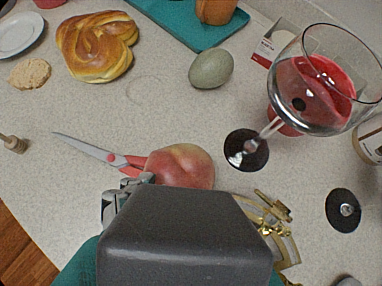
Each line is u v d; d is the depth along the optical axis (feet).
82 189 0.837
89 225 0.793
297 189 0.975
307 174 1.011
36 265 2.991
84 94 0.992
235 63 1.199
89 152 0.867
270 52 1.117
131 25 1.029
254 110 1.099
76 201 0.817
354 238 0.925
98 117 0.960
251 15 1.390
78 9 1.196
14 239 3.063
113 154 0.880
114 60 0.941
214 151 0.983
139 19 1.224
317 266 0.856
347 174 1.046
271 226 0.719
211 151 0.981
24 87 0.935
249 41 1.286
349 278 0.790
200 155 0.699
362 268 0.875
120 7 1.245
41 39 1.078
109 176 0.873
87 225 0.792
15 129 0.879
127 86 1.041
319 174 1.021
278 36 1.137
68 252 0.745
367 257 0.898
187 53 1.174
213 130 1.022
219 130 1.027
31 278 2.896
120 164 0.871
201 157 0.695
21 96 0.939
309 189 0.983
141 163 0.876
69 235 0.767
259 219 0.801
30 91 0.956
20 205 0.773
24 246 3.059
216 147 0.992
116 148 0.920
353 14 1.046
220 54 0.949
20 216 0.758
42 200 0.796
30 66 0.968
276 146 1.041
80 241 0.767
